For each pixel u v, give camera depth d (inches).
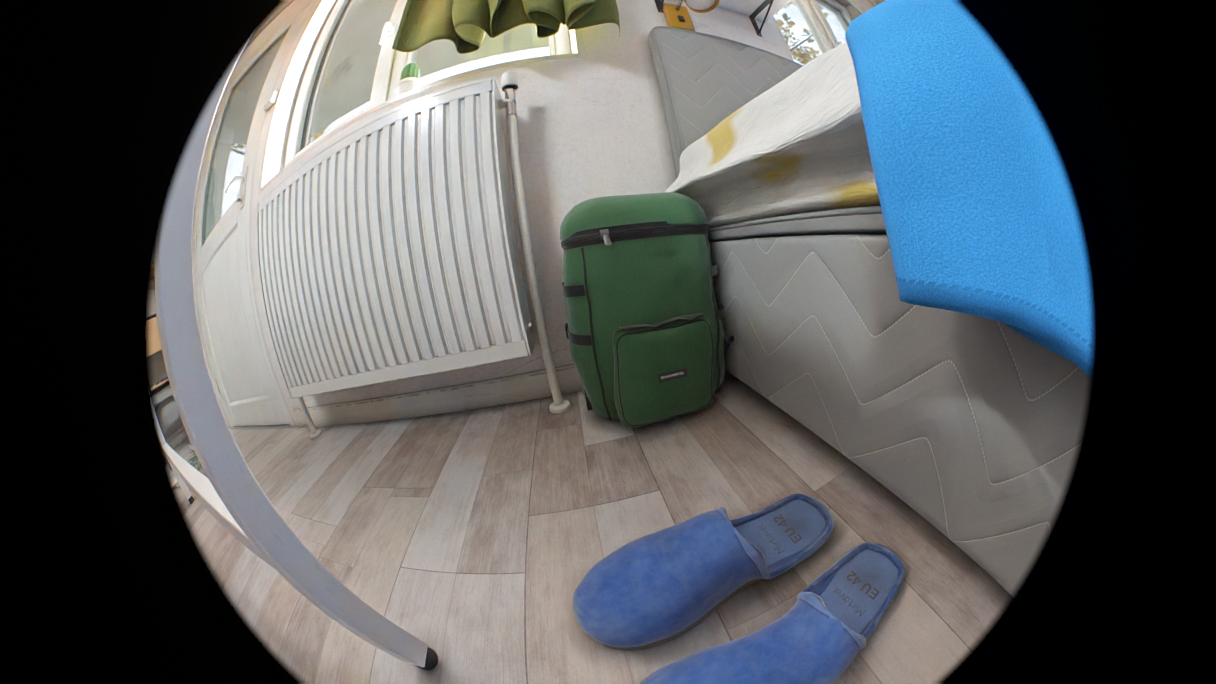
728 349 21.54
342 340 17.00
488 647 5.29
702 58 19.38
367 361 18.04
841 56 4.69
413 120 14.14
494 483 15.40
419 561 8.85
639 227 16.90
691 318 17.85
